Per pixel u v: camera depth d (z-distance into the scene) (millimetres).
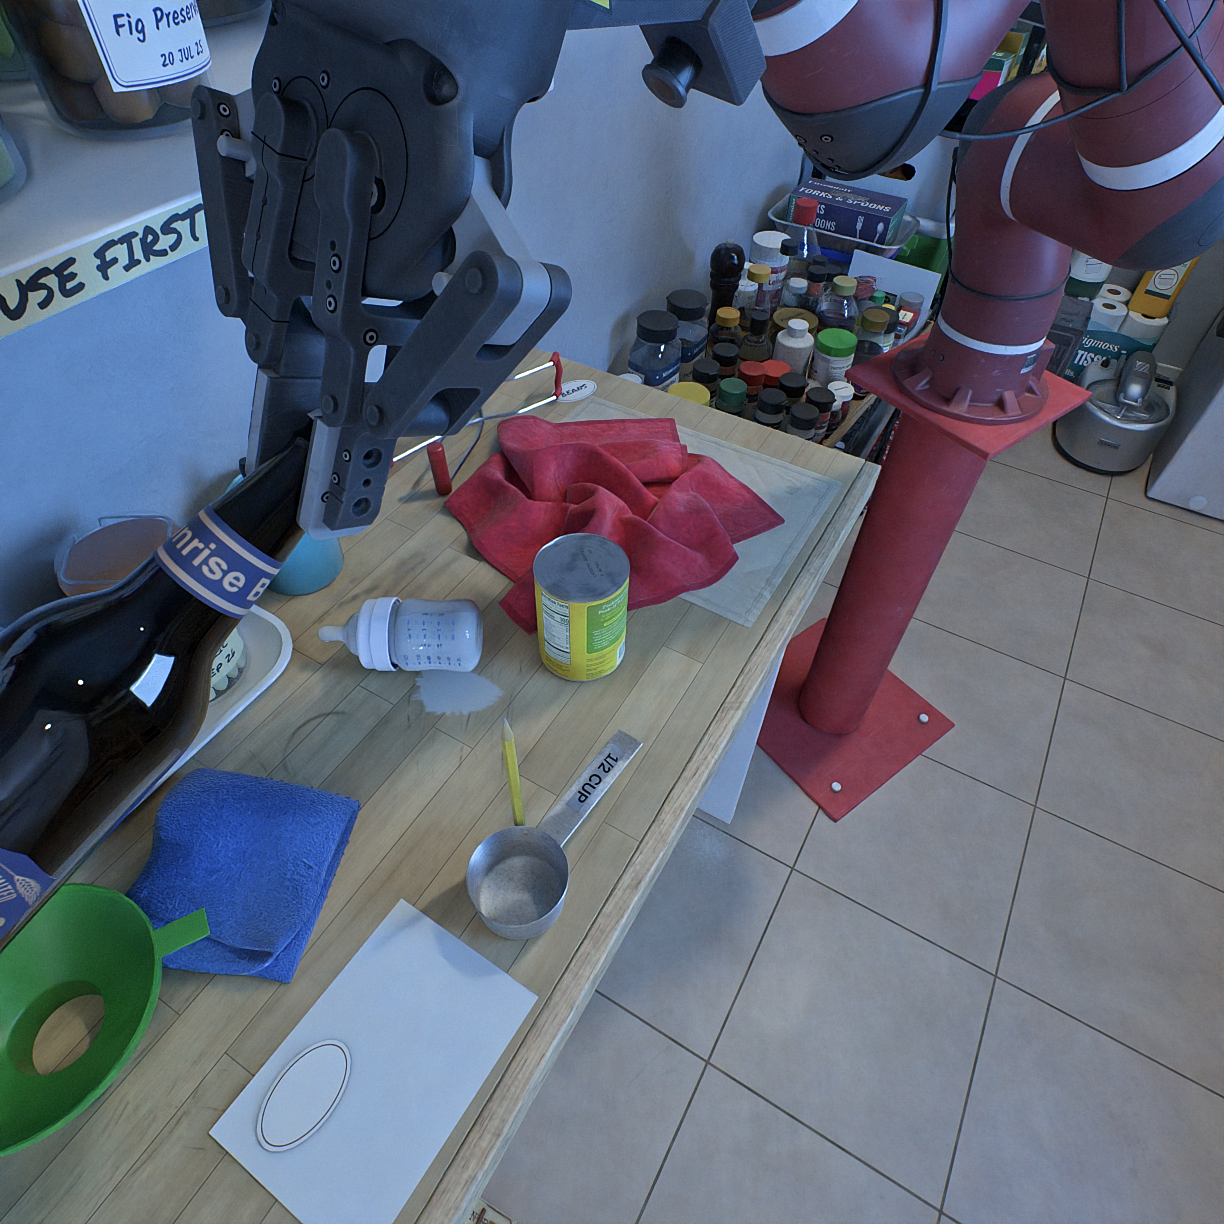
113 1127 443
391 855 553
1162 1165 1168
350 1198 422
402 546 764
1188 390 2261
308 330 228
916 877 1458
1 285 243
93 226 264
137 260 276
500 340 180
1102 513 2168
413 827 568
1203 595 1964
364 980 497
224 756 604
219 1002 487
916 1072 1243
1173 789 1593
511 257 168
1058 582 1984
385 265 185
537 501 764
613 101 1009
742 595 728
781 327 1387
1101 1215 1126
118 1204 420
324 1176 429
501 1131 445
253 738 615
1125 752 1650
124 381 591
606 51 954
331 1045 470
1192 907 1431
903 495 1183
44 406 547
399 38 153
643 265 1268
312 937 515
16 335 515
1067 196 735
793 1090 1223
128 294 568
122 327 573
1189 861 1490
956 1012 1303
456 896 535
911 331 1491
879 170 488
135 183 290
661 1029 1276
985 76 1447
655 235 1263
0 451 534
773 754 1614
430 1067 465
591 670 647
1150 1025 1296
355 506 229
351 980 497
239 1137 440
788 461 867
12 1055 448
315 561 696
